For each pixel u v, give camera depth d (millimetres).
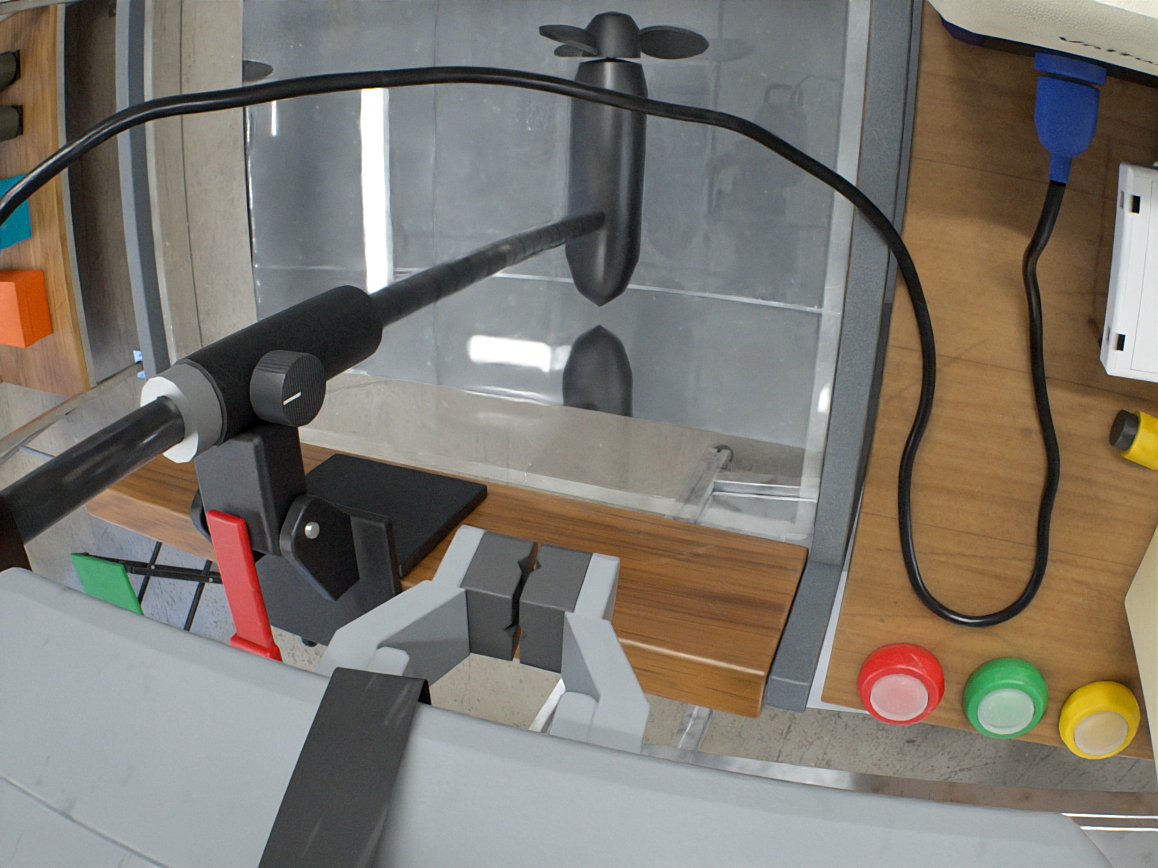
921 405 522
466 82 353
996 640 597
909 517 567
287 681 111
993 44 345
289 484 470
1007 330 492
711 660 494
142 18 559
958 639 607
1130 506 515
